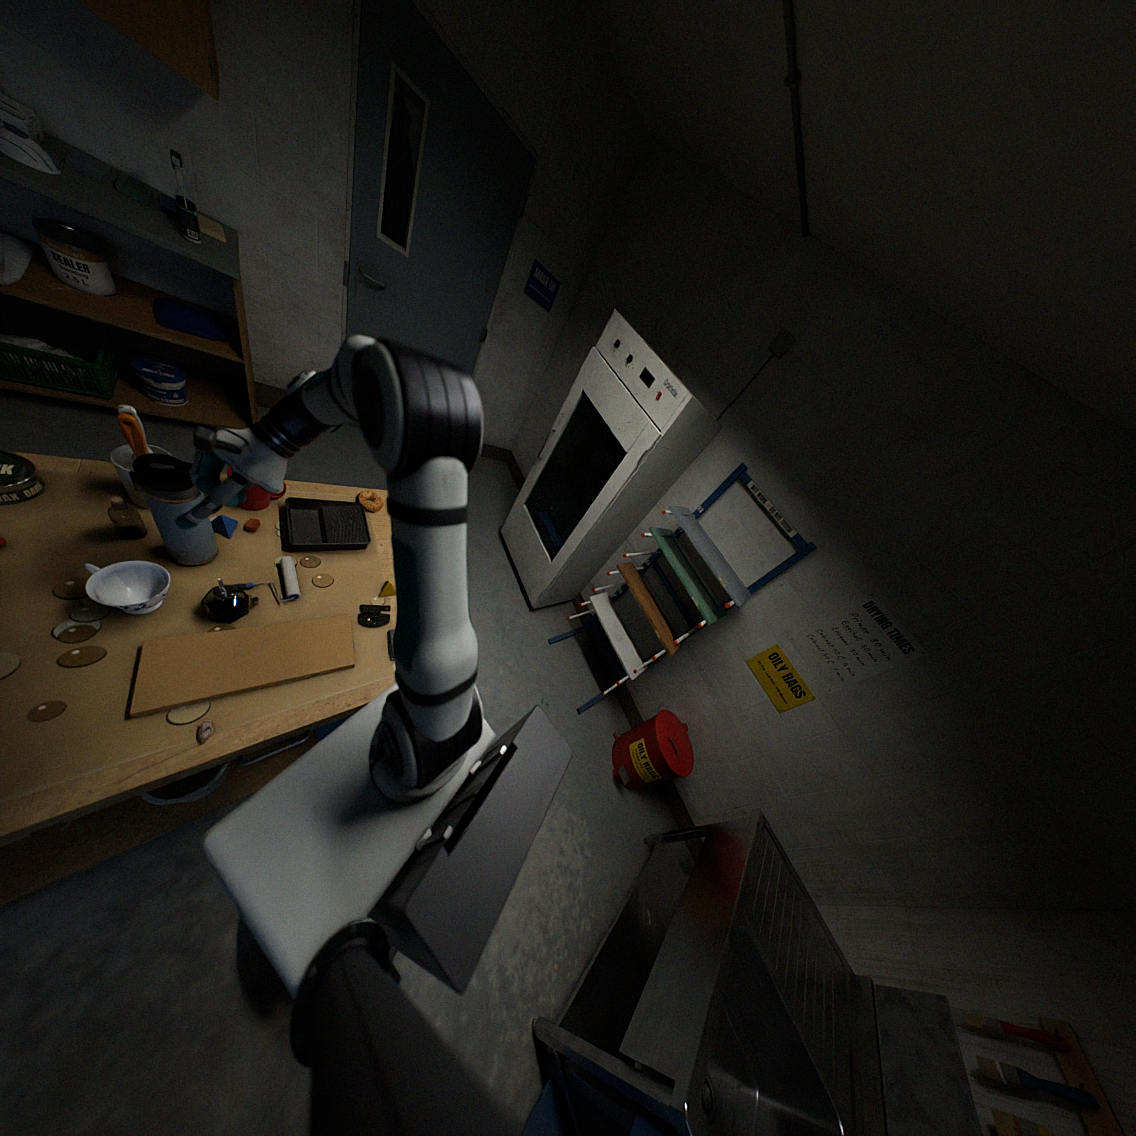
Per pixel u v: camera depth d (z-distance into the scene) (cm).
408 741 34.4
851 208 116.5
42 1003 75.4
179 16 97.4
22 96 106.5
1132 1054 79.7
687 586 158.4
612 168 206.6
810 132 107.2
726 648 187.1
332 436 224.5
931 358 121.6
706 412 157.3
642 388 158.7
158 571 63.8
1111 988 89.6
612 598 245.0
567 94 171.6
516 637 225.7
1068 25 53.0
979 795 120.1
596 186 209.3
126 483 68.1
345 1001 19.2
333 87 134.6
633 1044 90.2
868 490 137.1
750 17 95.1
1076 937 101.3
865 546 139.1
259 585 77.7
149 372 148.9
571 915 151.9
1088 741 102.6
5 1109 68.0
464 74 149.5
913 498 127.5
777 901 123.4
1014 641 111.9
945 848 127.5
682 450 174.9
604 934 156.0
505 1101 109.3
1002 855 117.0
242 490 51.0
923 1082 94.5
